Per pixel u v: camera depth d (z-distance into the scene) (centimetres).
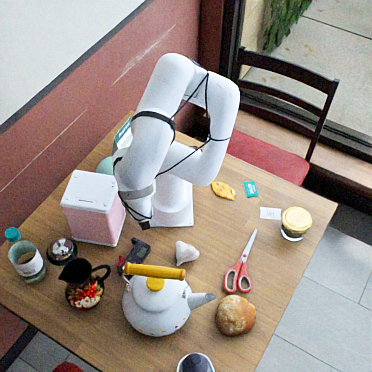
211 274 126.6
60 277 109.6
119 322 118.6
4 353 176.5
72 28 130.1
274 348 189.3
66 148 153.2
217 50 205.9
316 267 210.8
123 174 94.6
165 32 177.4
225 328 114.3
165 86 96.5
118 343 115.5
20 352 186.7
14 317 171.3
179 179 122.3
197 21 197.4
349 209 229.2
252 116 223.3
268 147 191.2
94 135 164.9
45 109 135.1
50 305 121.0
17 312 119.9
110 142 154.0
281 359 186.8
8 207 139.9
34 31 118.0
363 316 197.5
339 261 212.7
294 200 141.1
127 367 112.1
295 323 195.5
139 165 93.7
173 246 131.5
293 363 185.9
